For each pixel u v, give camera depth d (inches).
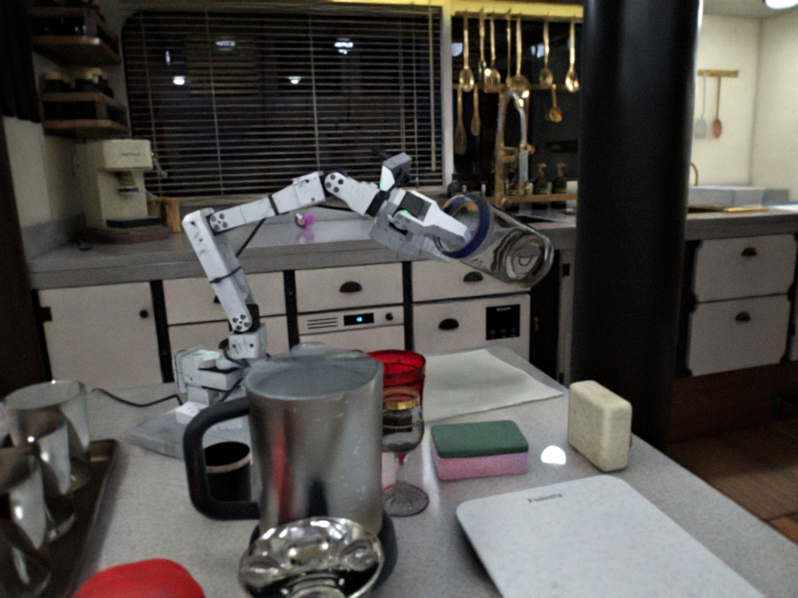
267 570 13.86
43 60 75.08
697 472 83.60
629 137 60.00
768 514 72.94
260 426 15.76
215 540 19.68
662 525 18.58
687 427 93.44
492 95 246.61
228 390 27.25
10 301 61.28
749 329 91.32
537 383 32.49
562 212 95.32
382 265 73.10
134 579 13.75
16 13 65.90
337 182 24.82
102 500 22.24
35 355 63.02
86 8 71.17
